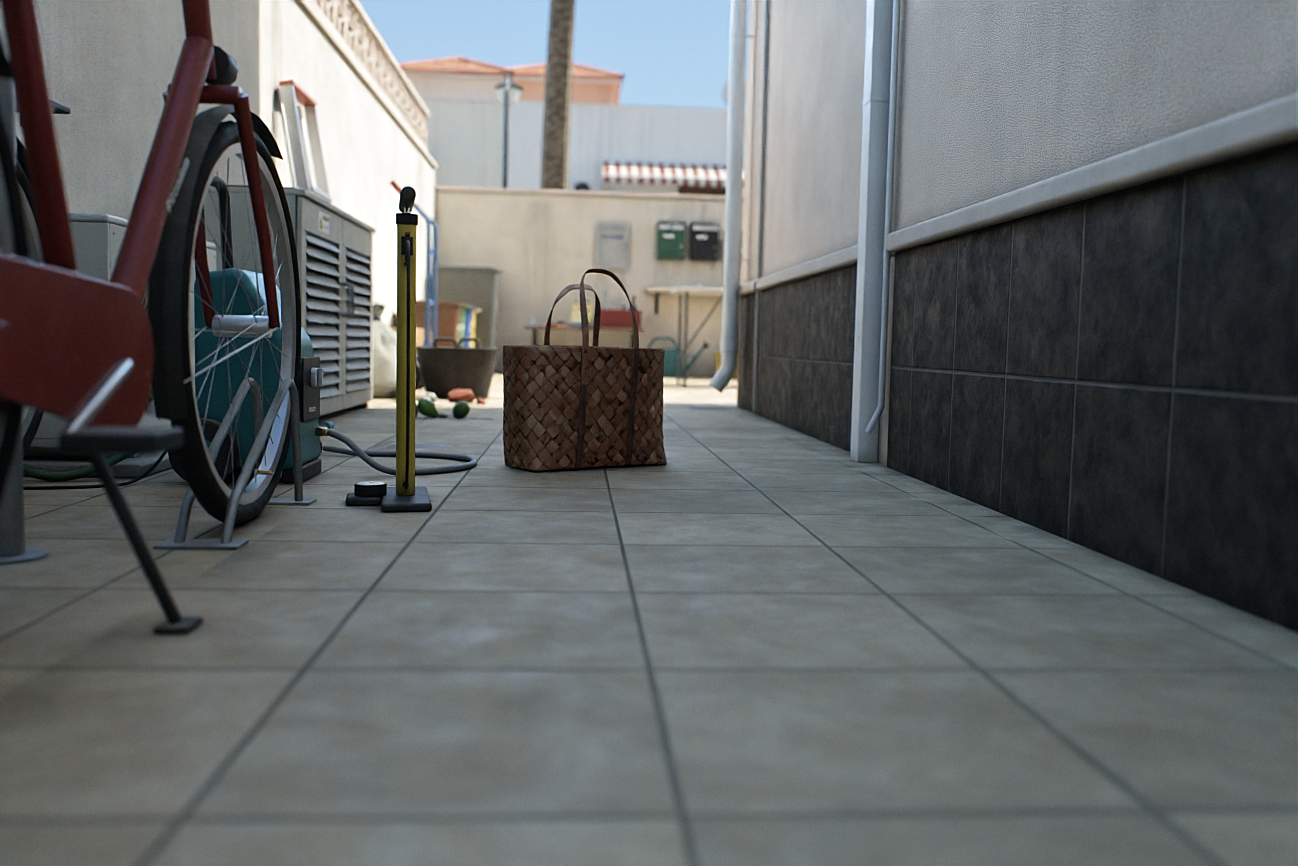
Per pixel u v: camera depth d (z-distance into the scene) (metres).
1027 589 1.458
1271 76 1.335
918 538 1.834
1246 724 0.940
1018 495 2.057
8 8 1.053
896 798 0.770
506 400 2.689
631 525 1.898
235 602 1.287
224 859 0.657
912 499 2.310
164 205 1.405
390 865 0.654
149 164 1.425
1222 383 1.413
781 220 4.549
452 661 1.073
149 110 3.420
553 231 10.351
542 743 0.860
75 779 0.768
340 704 0.939
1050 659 1.128
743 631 1.211
